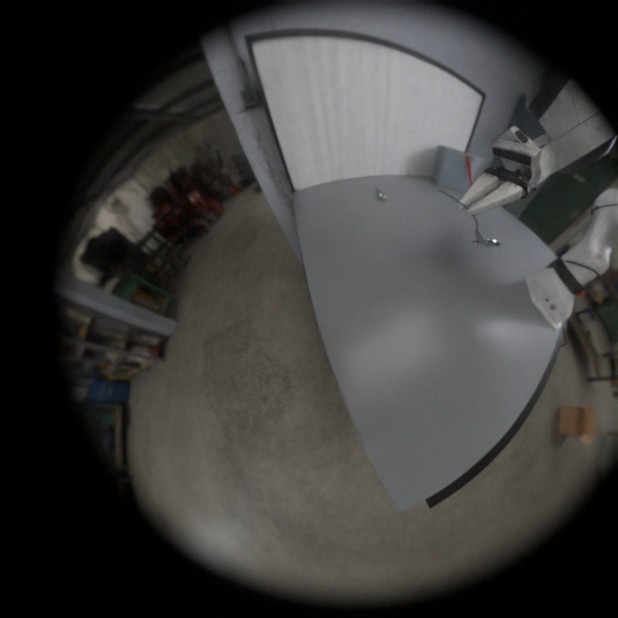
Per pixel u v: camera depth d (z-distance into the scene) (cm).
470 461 10.6
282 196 67.0
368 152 57.1
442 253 32.5
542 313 21.9
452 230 38.6
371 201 48.2
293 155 45.8
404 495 9.3
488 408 14.8
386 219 40.5
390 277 28.8
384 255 32.0
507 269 30.3
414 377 19.3
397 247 33.4
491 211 53.6
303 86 18.9
